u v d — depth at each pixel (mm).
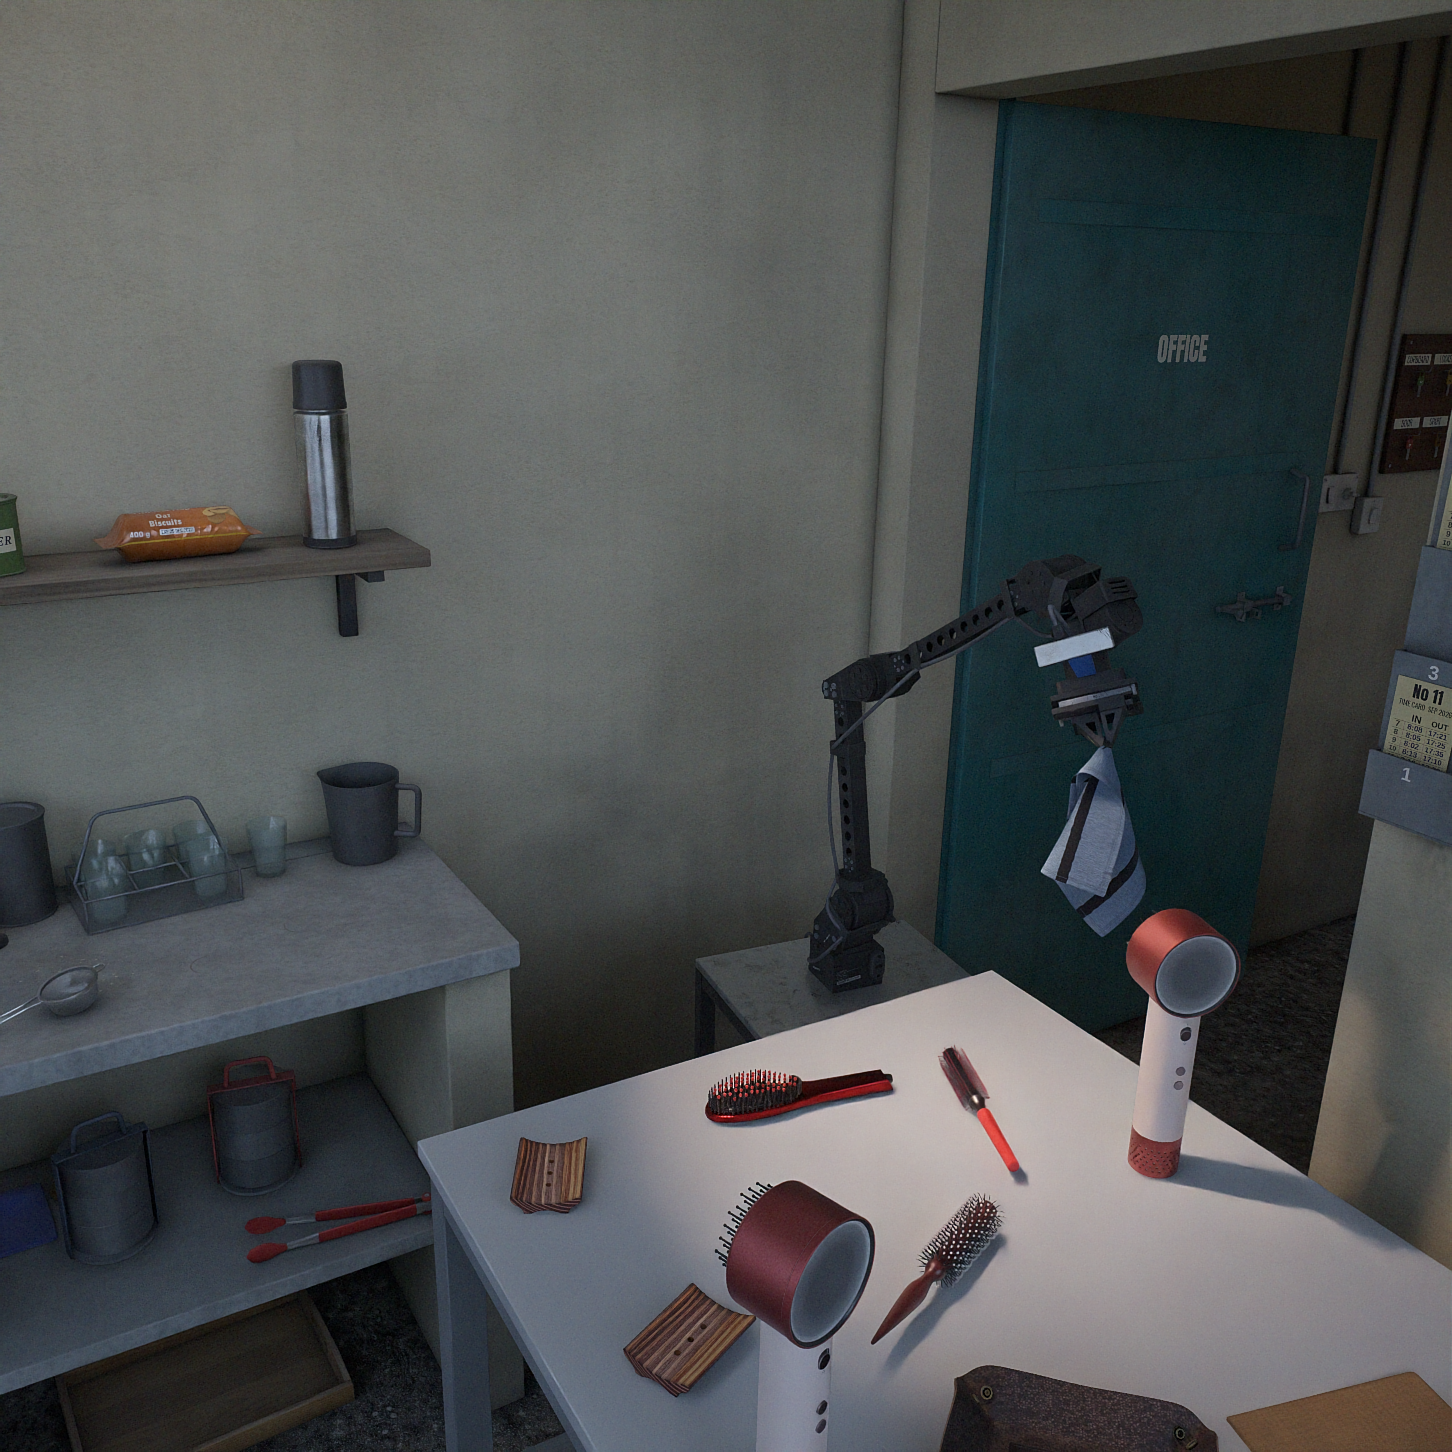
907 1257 1432
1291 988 3512
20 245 1774
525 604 2294
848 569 2627
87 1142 1913
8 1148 2105
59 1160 1874
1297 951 3709
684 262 2266
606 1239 1450
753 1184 1542
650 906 2613
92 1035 1638
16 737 1942
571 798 2451
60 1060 1602
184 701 2049
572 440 2253
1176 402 2795
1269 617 3155
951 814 2826
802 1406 1046
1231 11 1791
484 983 1923
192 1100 2240
